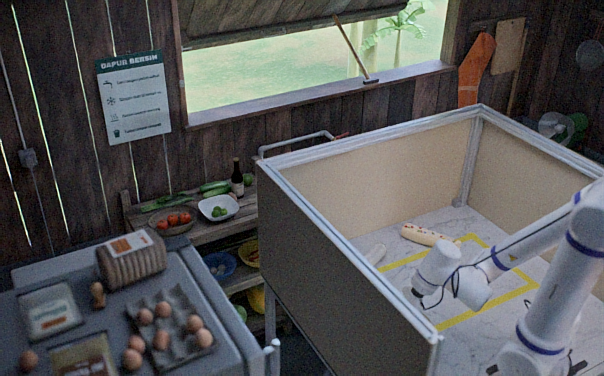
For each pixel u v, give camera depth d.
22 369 1.416
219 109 3.084
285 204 2.201
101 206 2.918
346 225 2.798
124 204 2.927
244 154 3.198
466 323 2.397
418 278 2.099
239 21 3.235
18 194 2.679
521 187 2.751
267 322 2.797
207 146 3.057
